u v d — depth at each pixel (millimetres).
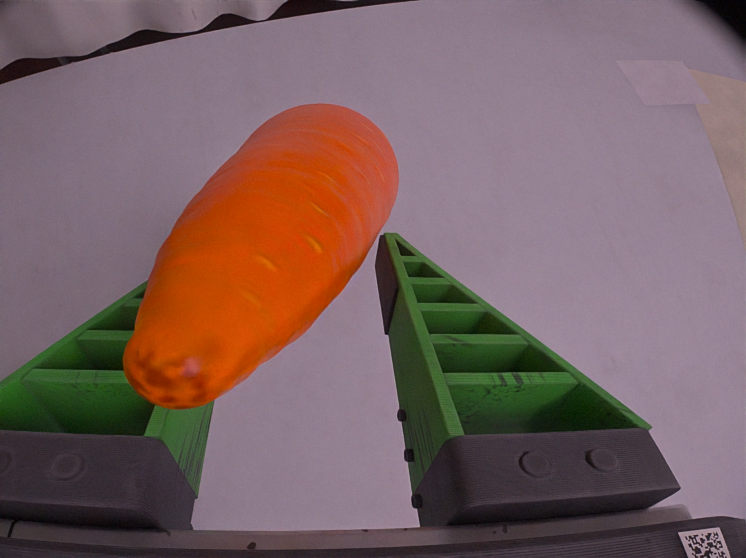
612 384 340
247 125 386
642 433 67
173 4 375
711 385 342
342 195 71
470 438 65
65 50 394
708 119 415
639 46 438
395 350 105
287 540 60
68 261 348
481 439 65
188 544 58
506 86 410
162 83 396
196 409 82
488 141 392
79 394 73
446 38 423
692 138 407
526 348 87
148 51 406
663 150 400
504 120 399
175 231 54
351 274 72
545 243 368
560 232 371
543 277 360
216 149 378
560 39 432
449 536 62
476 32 428
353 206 72
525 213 374
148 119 384
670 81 425
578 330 350
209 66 402
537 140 395
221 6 412
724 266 371
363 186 82
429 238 365
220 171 73
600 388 75
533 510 61
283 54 409
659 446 328
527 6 443
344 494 312
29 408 73
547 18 440
